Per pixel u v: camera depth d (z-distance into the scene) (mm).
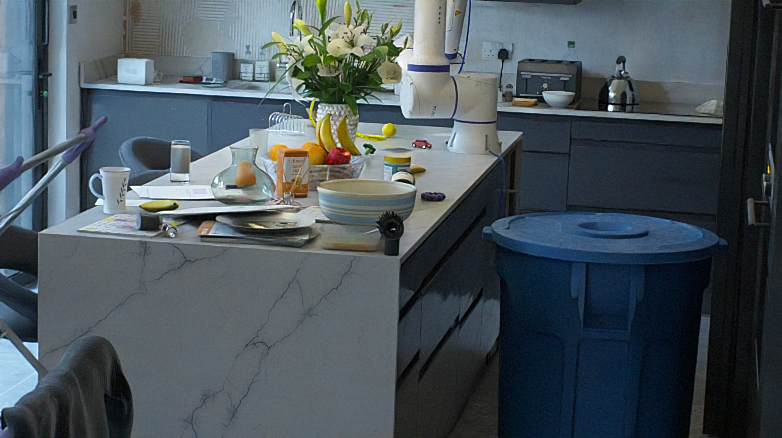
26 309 5046
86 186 8779
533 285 5342
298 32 8997
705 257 5349
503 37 8895
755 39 5986
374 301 4700
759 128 6007
